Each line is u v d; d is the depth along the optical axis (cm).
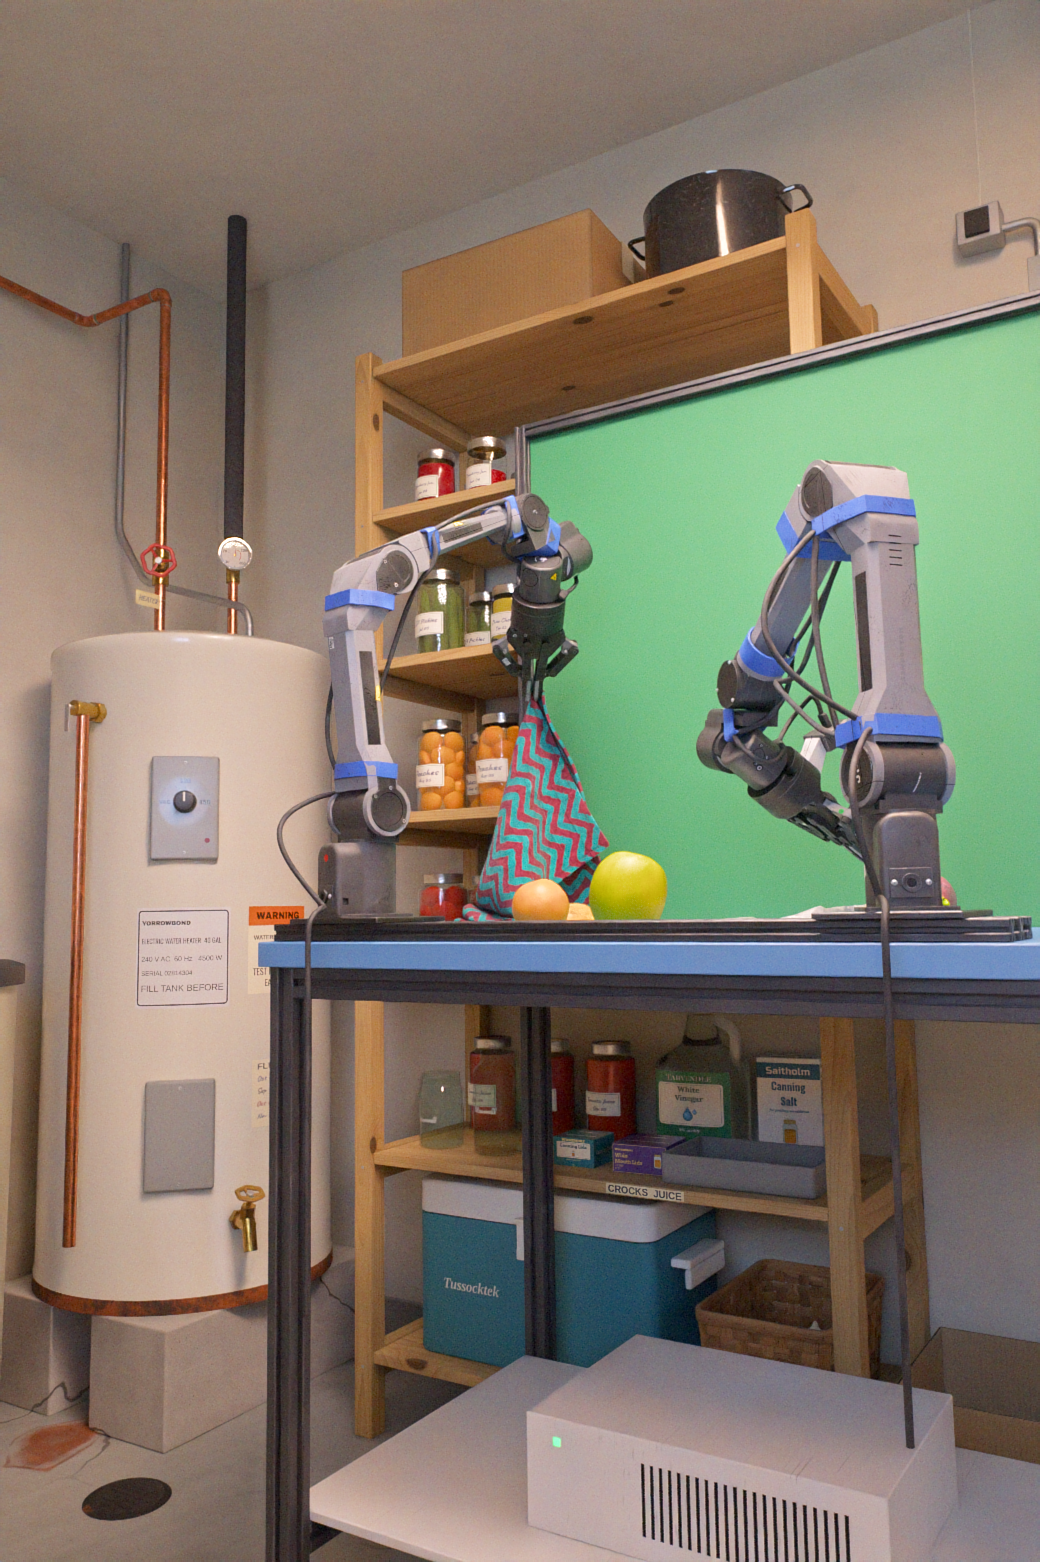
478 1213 199.6
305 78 222.9
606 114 234.4
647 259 205.4
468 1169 196.1
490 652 202.9
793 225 179.9
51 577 254.6
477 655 204.4
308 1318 133.8
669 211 199.2
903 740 105.5
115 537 269.9
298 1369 132.8
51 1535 171.6
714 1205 173.4
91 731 221.0
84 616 261.1
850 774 99.7
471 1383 192.2
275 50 215.5
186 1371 201.8
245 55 216.7
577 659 187.9
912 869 100.8
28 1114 240.6
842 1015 102.4
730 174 195.4
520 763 171.0
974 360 159.5
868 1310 183.3
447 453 223.4
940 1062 195.7
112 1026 212.9
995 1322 188.0
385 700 264.1
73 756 223.1
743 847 170.6
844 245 217.0
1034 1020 94.4
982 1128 191.5
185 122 234.8
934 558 160.0
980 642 155.9
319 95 227.6
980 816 154.0
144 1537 170.7
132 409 276.8
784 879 167.0
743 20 210.0
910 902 100.7
